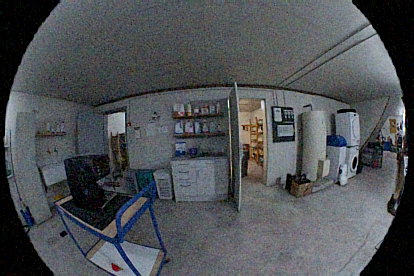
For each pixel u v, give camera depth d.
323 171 1.798
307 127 2.154
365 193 0.832
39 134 0.772
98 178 0.562
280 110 2.409
